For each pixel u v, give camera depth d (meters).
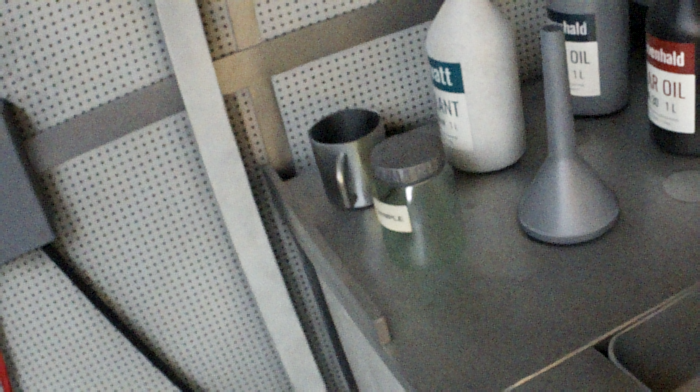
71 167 0.749
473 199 0.848
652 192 0.836
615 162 0.890
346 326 0.936
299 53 0.867
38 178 0.727
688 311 0.713
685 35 0.804
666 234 0.774
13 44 0.650
